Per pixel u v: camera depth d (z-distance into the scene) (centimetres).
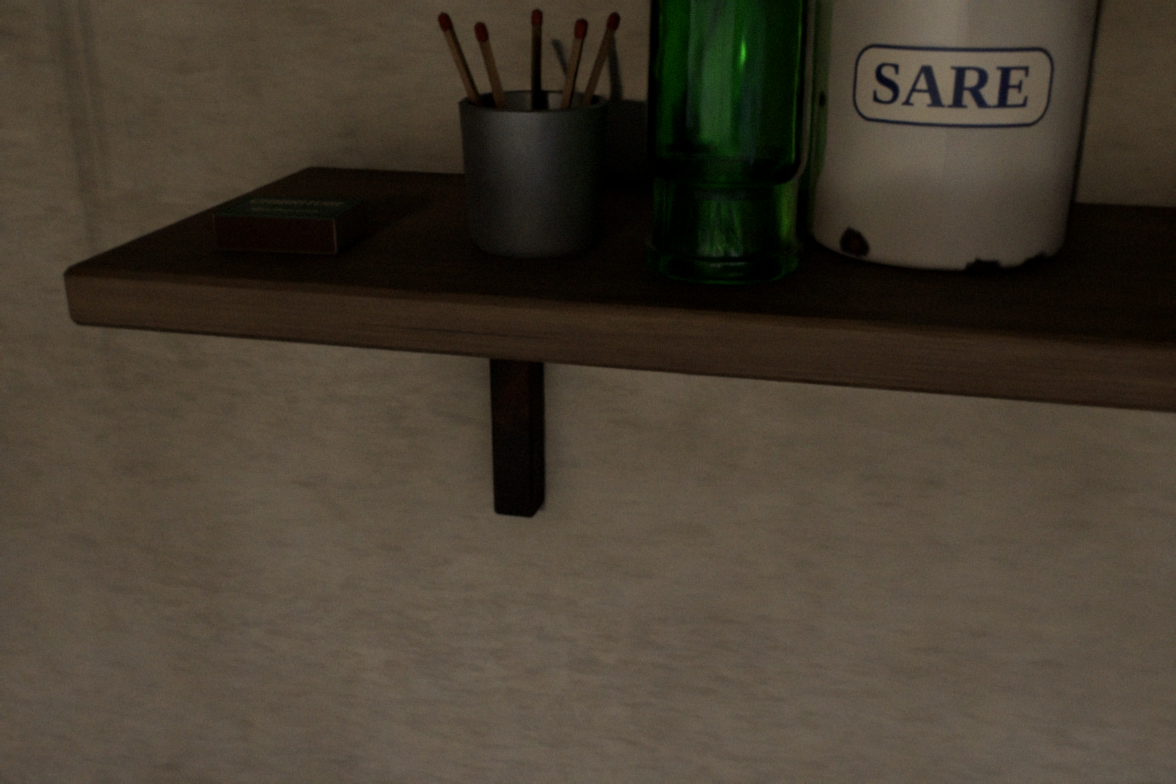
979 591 67.9
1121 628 66.7
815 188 50.5
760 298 44.5
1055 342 40.6
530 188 48.3
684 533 70.9
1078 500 64.8
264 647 80.8
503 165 48.2
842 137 48.1
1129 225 55.0
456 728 79.5
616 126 63.7
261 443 75.4
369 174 66.0
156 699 84.7
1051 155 46.6
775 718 73.7
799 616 71.0
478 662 77.3
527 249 49.3
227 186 69.9
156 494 78.6
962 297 44.6
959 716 70.8
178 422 76.3
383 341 46.2
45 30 69.2
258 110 67.9
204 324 47.8
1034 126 45.7
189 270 48.1
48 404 78.1
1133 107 57.7
